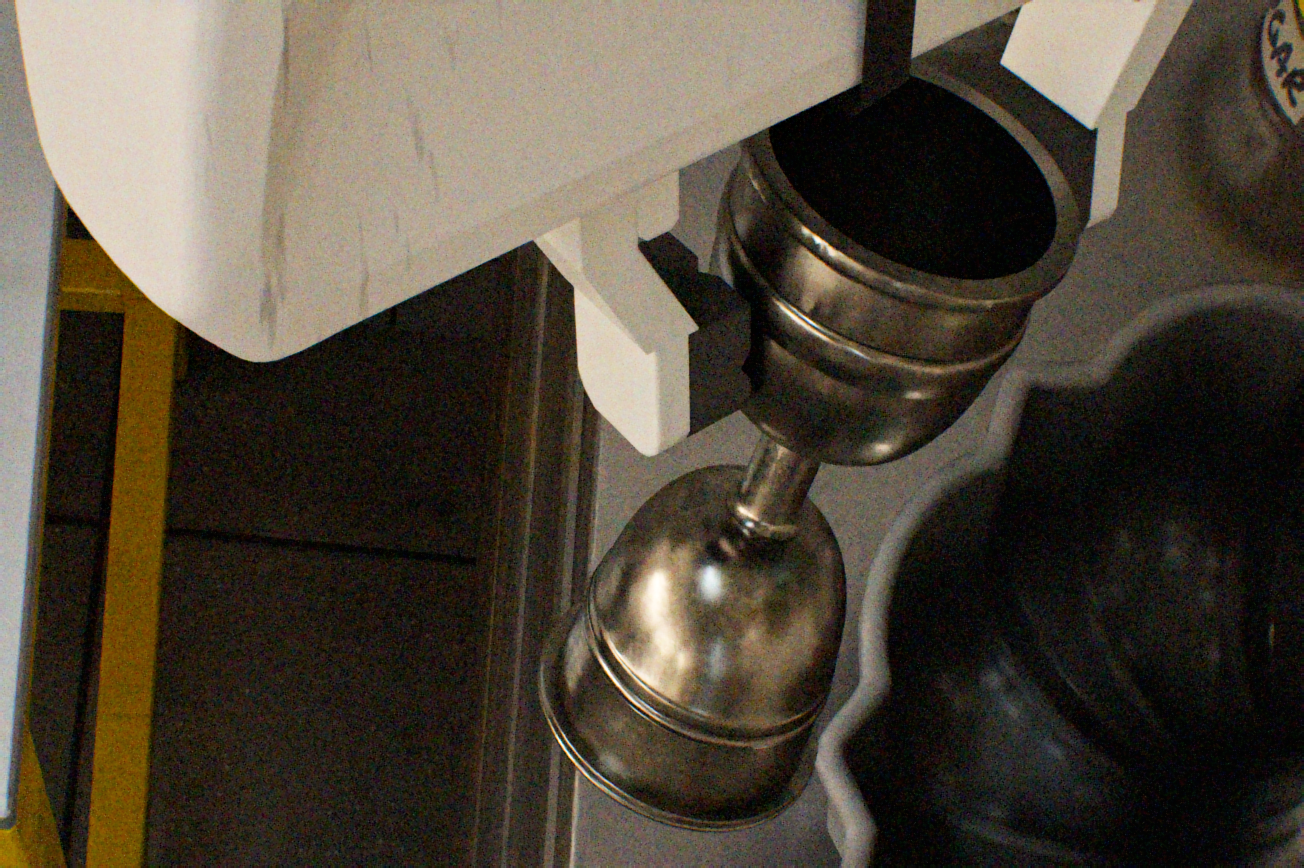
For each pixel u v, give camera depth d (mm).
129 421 1528
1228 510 788
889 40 335
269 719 1625
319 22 284
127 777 1471
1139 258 828
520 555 1125
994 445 703
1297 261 833
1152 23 378
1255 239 834
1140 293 824
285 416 1680
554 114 311
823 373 363
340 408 1686
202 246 291
